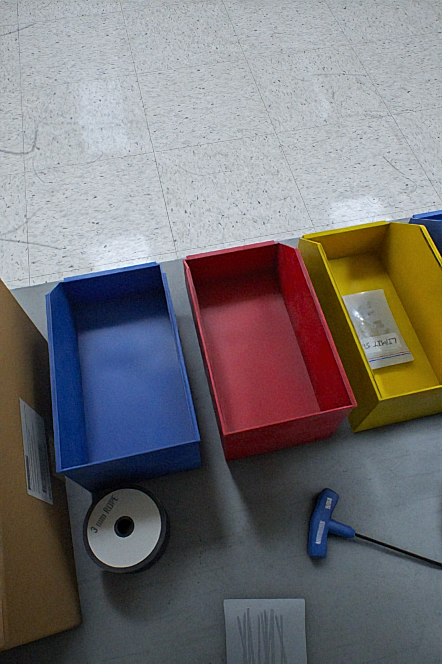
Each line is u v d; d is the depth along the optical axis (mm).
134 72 1270
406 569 538
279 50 1316
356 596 525
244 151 1131
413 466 591
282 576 534
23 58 1297
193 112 1196
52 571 459
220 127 1170
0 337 477
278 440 555
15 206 1050
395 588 529
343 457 596
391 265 706
